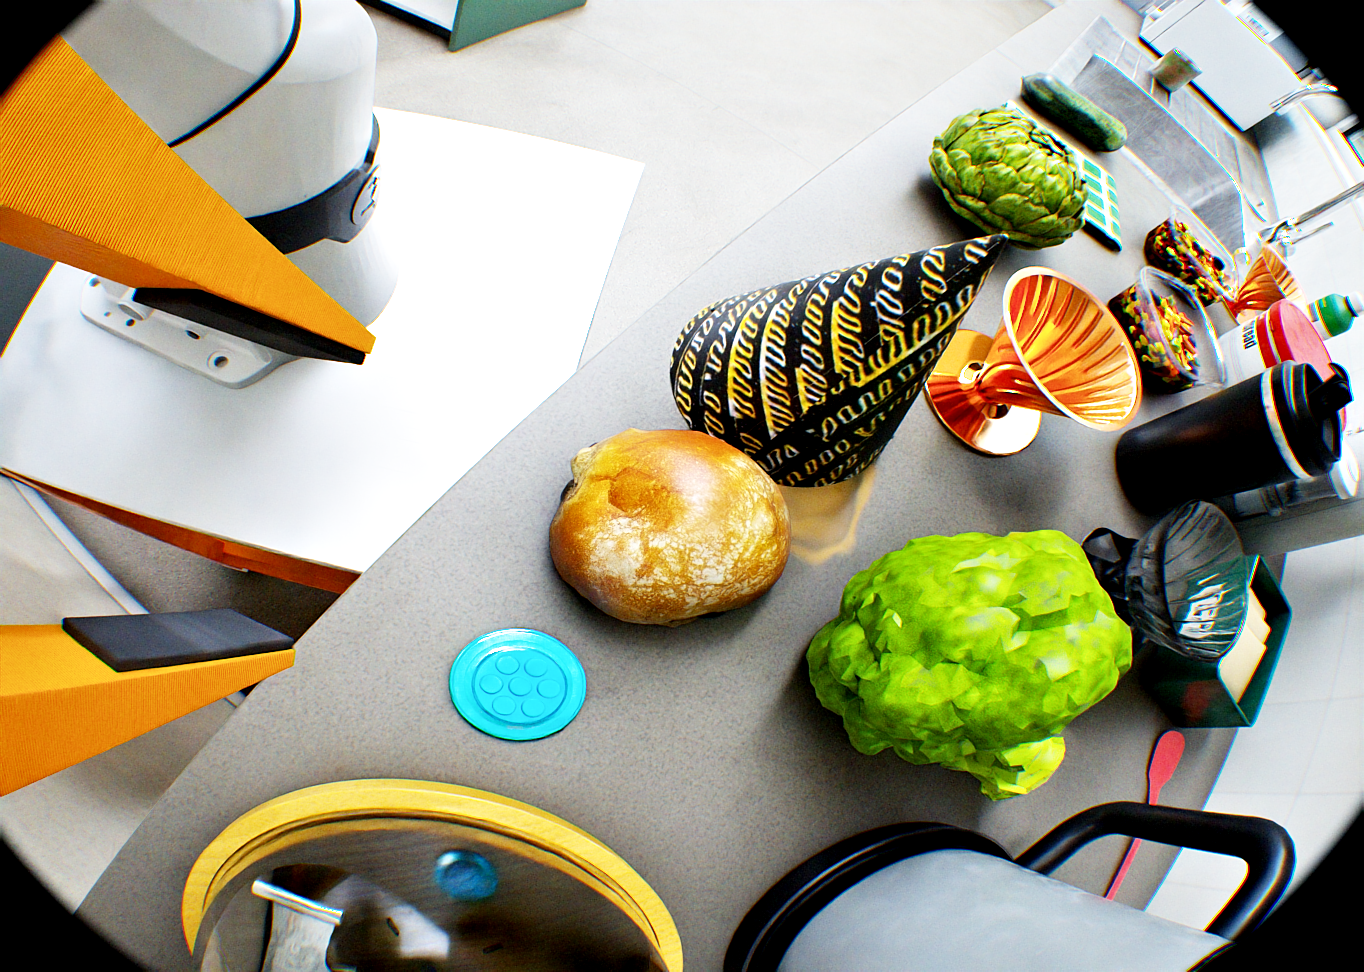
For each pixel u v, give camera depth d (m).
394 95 1.401
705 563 0.268
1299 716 0.376
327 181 0.258
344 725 0.259
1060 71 0.688
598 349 1.353
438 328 0.407
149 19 0.110
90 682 0.052
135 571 0.958
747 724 0.313
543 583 0.305
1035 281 0.357
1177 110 0.880
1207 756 0.410
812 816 0.306
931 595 0.248
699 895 0.277
